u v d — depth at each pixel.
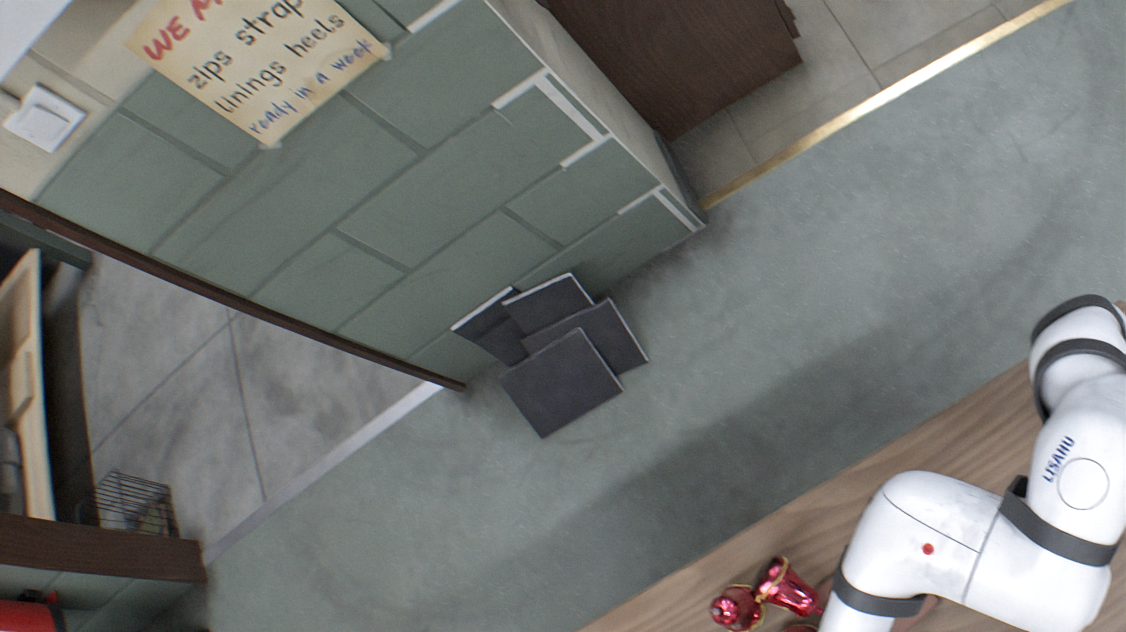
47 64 0.614
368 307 1.364
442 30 1.022
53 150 0.682
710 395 1.736
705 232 1.850
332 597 1.630
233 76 0.831
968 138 1.880
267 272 1.126
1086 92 1.899
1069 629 0.540
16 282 1.717
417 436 1.742
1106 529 0.527
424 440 1.738
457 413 1.754
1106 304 0.718
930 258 1.800
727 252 1.832
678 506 1.668
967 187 1.844
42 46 0.594
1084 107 1.887
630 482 1.688
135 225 0.868
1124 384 0.630
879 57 1.959
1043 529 0.529
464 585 1.632
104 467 1.761
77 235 0.786
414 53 1.019
